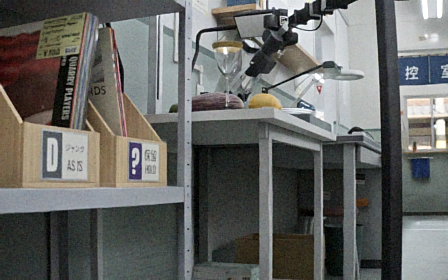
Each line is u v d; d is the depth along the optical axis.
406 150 8.509
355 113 6.327
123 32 1.808
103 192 0.968
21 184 0.803
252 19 2.060
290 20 1.749
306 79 4.278
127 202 1.042
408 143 8.399
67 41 0.988
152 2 1.267
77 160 0.929
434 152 8.216
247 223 2.710
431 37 6.044
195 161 2.310
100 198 0.958
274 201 3.152
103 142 1.075
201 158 2.229
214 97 1.668
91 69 1.002
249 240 2.285
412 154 8.412
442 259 3.676
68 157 0.906
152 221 1.951
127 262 1.782
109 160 1.066
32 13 1.321
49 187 0.859
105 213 1.677
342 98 5.864
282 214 3.301
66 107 0.950
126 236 1.784
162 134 1.703
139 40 1.906
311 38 4.519
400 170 1.227
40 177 0.838
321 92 11.870
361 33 6.366
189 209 1.290
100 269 1.511
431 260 3.660
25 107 0.989
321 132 1.752
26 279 1.325
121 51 1.794
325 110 5.499
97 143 0.989
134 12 1.342
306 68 3.754
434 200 8.223
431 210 8.228
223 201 2.425
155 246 1.963
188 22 1.317
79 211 1.553
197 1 2.376
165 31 2.091
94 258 1.506
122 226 1.765
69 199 0.875
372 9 6.335
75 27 0.990
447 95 8.328
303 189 3.648
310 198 3.625
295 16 1.706
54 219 1.428
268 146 1.340
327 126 2.393
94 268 1.503
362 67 6.334
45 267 1.398
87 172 0.957
